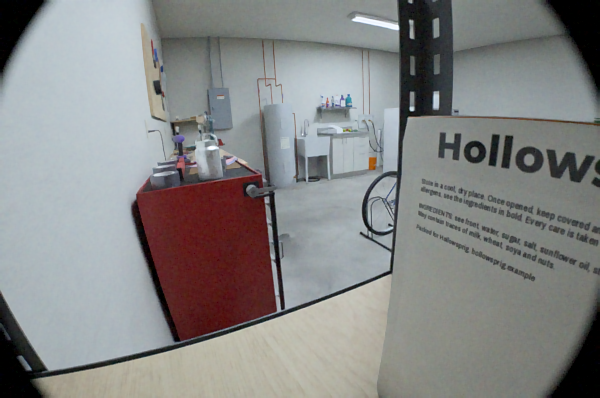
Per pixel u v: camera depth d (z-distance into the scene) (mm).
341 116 5298
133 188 886
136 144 1053
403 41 227
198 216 895
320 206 3460
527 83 3858
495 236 72
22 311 209
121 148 793
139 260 782
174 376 175
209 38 3807
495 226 71
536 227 59
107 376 168
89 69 534
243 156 4658
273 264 2104
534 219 60
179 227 876
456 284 88
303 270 1992
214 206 911
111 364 183
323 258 2149
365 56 5154
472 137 74
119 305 518
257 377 176
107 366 177
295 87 4714
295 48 4503
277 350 200
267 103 4578
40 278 261
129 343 510
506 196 67
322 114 5101
